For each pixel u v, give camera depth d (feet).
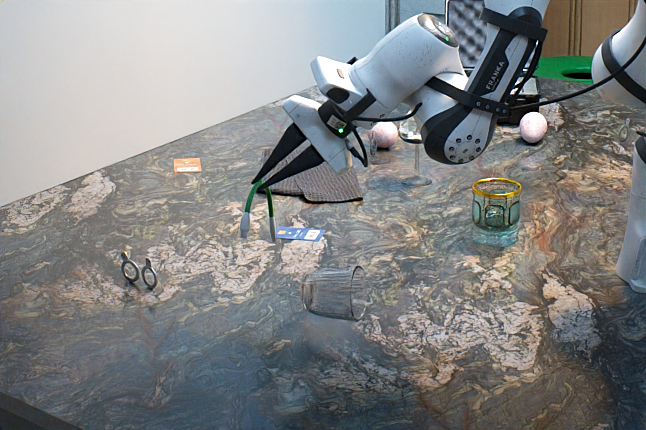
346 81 5.788
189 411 5.052
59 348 5.606
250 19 9.406
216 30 9.078
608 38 6.169
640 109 9.361
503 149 8.510
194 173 8.108
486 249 6.780
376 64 5.780
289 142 5.998
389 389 5.239
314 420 4.981
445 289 6.272
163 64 8.624
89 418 4.966
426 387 5.247
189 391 5.228
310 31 10.087
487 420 4.938
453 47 5.746
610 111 9.334
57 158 7.836
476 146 5.704
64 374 5.350
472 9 9.659
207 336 5.770
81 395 5.163
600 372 5.301
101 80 8.117
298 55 9.980
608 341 5.600
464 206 7.450
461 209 7.402
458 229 7.086
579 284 6.263
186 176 8.050
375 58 5.794
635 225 6.236
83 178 7.998
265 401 5.145
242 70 9.386
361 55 10.772
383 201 7.567
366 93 5.776
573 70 11.840
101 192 7.740
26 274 6.451
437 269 6.529
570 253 6.675
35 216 7.307
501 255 6.689
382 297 6.196
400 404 5.103
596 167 8.077
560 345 5.590
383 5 10.992
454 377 5.329
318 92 10.020
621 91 6.104
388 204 7.514
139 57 8.409
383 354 5.573
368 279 6.421
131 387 5.252
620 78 6.066
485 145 5.747
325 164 8.225
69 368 5.410
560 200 7.497
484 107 5.620
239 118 9.331
